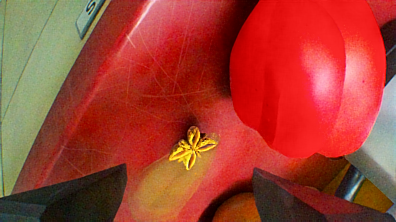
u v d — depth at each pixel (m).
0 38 0.480
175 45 0.140
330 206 0.092
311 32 0.105
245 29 0.130
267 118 0.132
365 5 0.109
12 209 0.082
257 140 0.240
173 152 0.181
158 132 0.173
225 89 0.179
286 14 0.111
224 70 0.168
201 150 0.193
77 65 0.147
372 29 0.107
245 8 0.146
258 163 0.269
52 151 0.146
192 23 0.137
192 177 0.223
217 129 0.201
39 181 0.152
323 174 0.413
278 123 0.125
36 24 0.307
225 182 0.259
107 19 0.137
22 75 0.294
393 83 0.220
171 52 0.141
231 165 0.244
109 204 0.134
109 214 0.134
